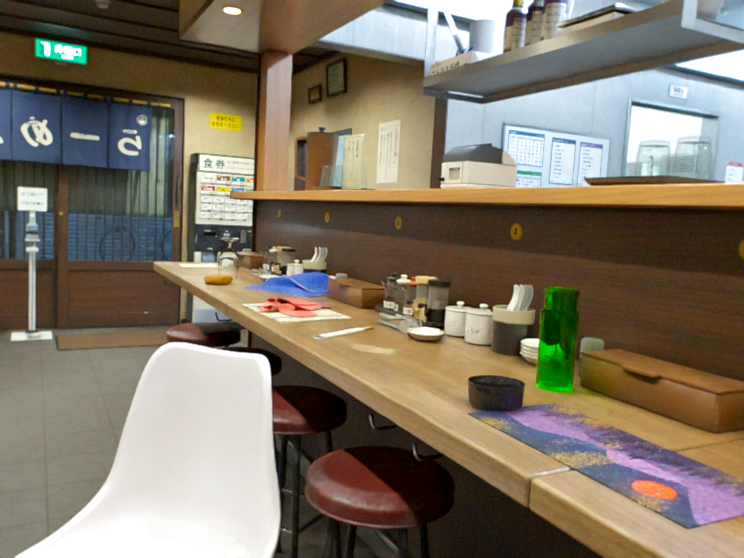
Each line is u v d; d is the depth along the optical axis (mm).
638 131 6761
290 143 6092
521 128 4023
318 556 2131
